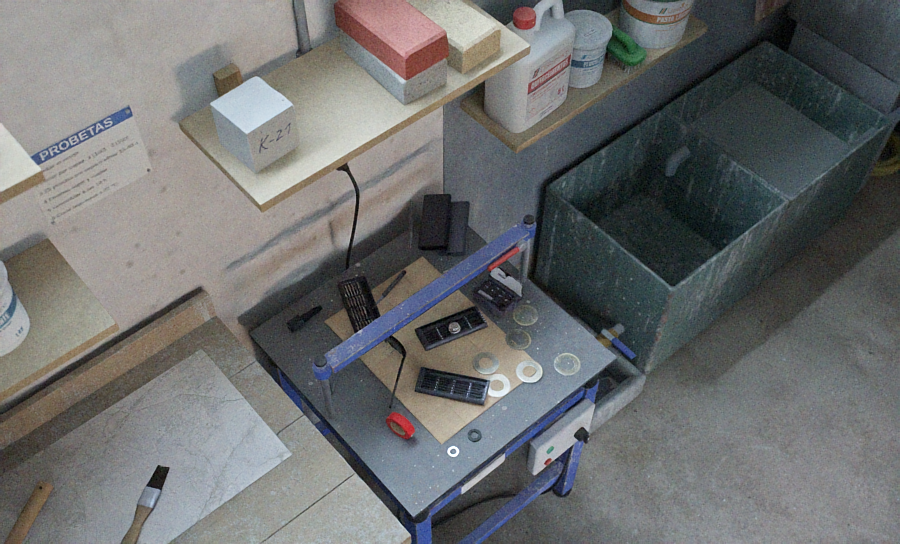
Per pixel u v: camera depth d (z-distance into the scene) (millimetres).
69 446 2050
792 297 3307
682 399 3083
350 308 2348
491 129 2353
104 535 1940
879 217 3506
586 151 3020
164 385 2133
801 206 3007
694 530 2838
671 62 3013
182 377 2145
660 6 2392
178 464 2027
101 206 1848
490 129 2357
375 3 1806
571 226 2933
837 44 3181
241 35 1805
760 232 2895
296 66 1884
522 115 2285
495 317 2359
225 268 2218
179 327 2177
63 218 1800
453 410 2211
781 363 3159
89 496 1986
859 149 3026
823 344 3200
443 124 2418
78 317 1673
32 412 2033
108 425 2078
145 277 2059
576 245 2971
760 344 3200
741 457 2970
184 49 1739
